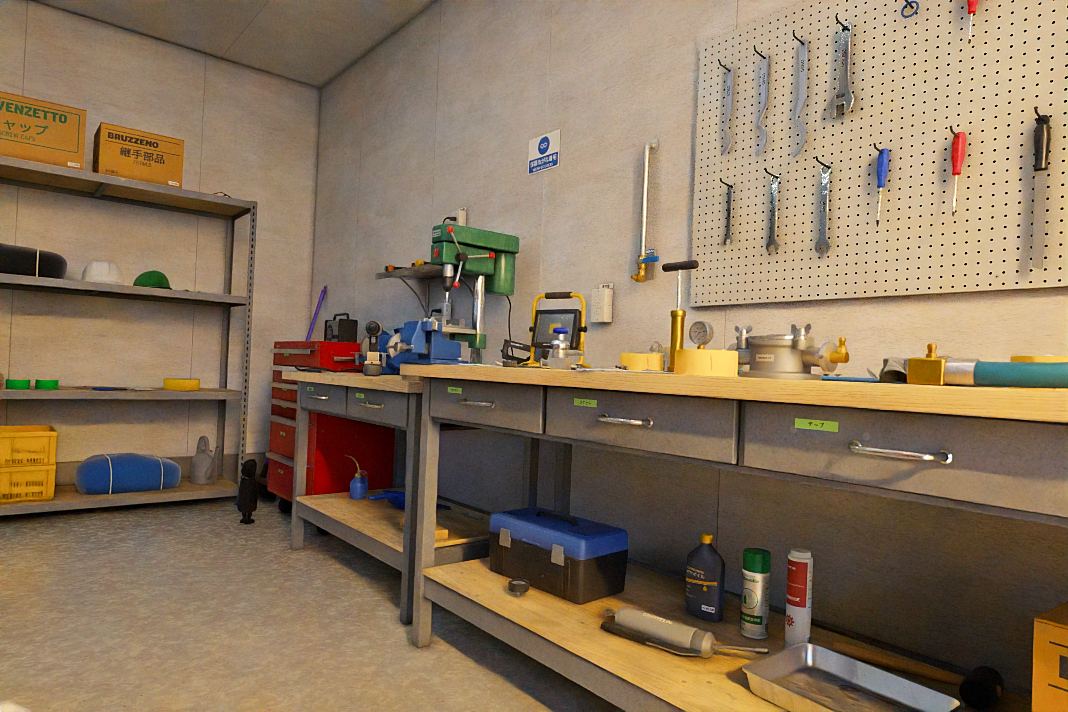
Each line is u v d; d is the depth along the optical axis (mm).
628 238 2487
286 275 4775
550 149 2849
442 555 2427
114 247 4110
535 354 2667
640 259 2352
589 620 1757
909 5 1709
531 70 2978
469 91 3361
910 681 1365
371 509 2963
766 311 2036
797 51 1964
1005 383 947
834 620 1838
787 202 1969
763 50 2051
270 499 4276
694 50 2285
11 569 2730
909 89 1719
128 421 4173
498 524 2115
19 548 3018
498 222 3125
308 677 1912
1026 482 915
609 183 2574
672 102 2351
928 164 1677
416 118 3773
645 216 2373
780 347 1333
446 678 1941
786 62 1990
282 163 4744
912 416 1030
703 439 1325
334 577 2798
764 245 2022
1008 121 1548
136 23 4050
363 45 4211
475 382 1943
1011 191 1538
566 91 2790
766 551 1717
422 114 3721
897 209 1730
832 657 1495
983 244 1577
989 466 949
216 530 3468
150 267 4235
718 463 1313
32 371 3865
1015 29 1545
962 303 1628
